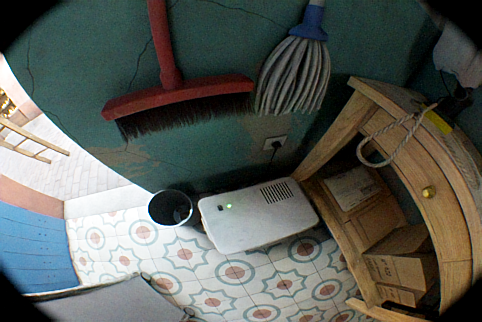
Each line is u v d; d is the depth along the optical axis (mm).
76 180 871
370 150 759
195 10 115
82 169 940
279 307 480
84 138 268
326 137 455
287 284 584
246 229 498
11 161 854
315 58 197
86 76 150
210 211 531
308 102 305
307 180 747
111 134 302
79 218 698
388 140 272
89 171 937
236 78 246
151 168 501
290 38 182
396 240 426
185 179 669
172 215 798
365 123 321
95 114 232
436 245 143
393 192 722
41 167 893
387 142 276
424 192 185
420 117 158
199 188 826
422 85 343
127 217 769
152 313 265
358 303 369
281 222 516
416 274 189
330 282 569
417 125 164
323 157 505
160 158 468
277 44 220
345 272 602
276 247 729
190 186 761
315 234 772
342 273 600
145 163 463
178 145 441
